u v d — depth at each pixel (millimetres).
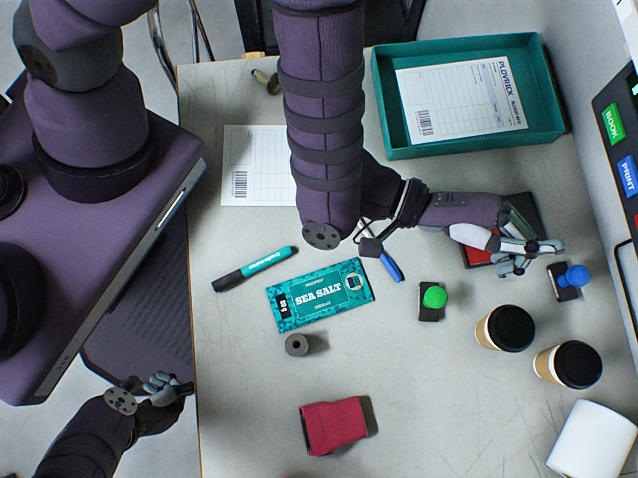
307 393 720
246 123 828
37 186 682
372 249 528
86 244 663
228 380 720
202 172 761
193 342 734
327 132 428
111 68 556
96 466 501
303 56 380
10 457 1499
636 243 615
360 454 701
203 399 713
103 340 1355
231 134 820
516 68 870
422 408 720
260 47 1751
